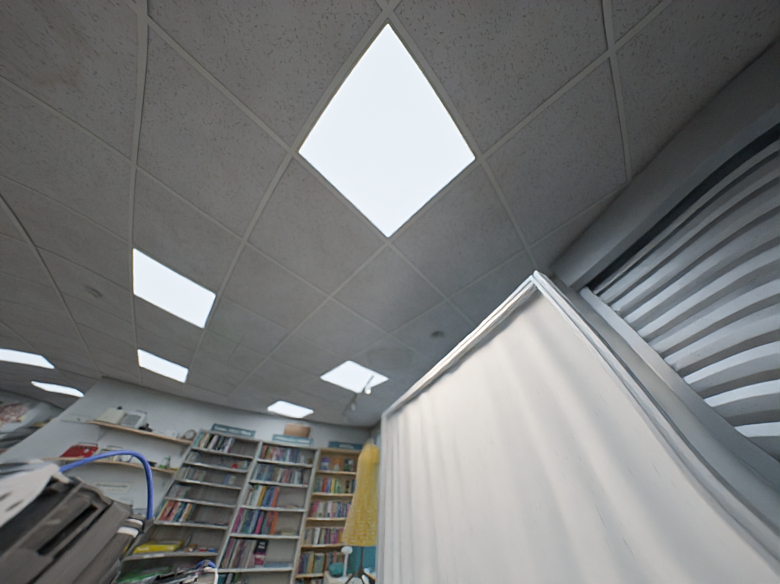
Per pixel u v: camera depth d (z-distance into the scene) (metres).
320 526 2.397
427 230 1.021
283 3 0.474
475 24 0.522
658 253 0.745
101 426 2.022
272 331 1.582
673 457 0.214
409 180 0.855
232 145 0.726
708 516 0.194
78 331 1.575
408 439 1.009
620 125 0.691
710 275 0.573
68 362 2.070
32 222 0.857
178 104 0.610
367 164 0.808
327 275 1.201
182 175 0.780
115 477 1.822
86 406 2.062
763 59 0.508
